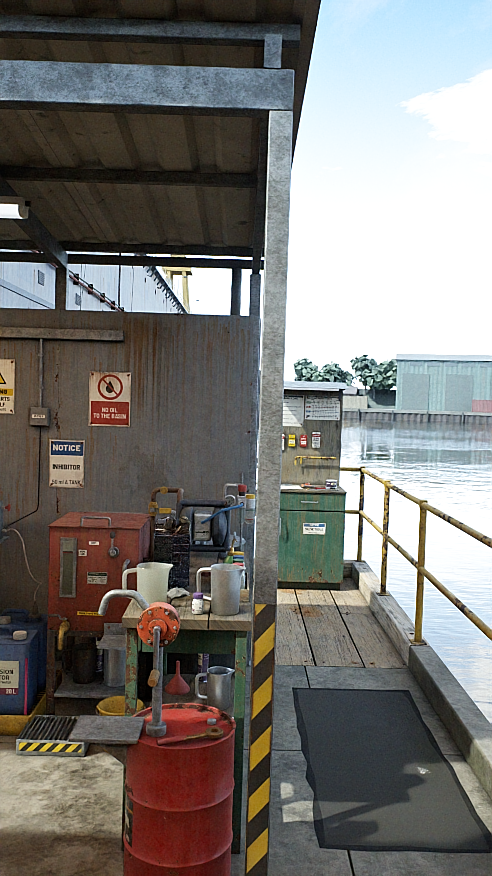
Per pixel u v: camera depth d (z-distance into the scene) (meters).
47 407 4.754
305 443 7.244
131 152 3.320
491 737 3.555
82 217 4.314
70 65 2.243
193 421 4.764
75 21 2.271
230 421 4.765
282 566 6.832
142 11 2.243
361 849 2.885
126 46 2.496
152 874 2.431
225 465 4.778
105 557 3.814
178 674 3.815
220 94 2.249
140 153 3.380
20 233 4.555
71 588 3.809
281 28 2.275
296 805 3.188
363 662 4.995
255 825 2.354
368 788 3.346
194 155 3.350
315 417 7.247
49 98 2.247
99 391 4.747
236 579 2.833
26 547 4.796
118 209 4.160
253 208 4.052
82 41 2.417
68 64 2.243
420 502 4.904
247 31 2.275
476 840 2.969
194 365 4.747
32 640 3.860
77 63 2.243
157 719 2.521
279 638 5.441
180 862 2.417
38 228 4.091
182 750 2.399
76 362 4.742
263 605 2.322
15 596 4.810
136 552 3.814
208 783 2.436
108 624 3.825
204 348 4.743
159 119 2.960
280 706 4.222
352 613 6.148
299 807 3.173
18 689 3.784
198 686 3.624
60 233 4.530
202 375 4.751
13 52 2.507
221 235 4.588
